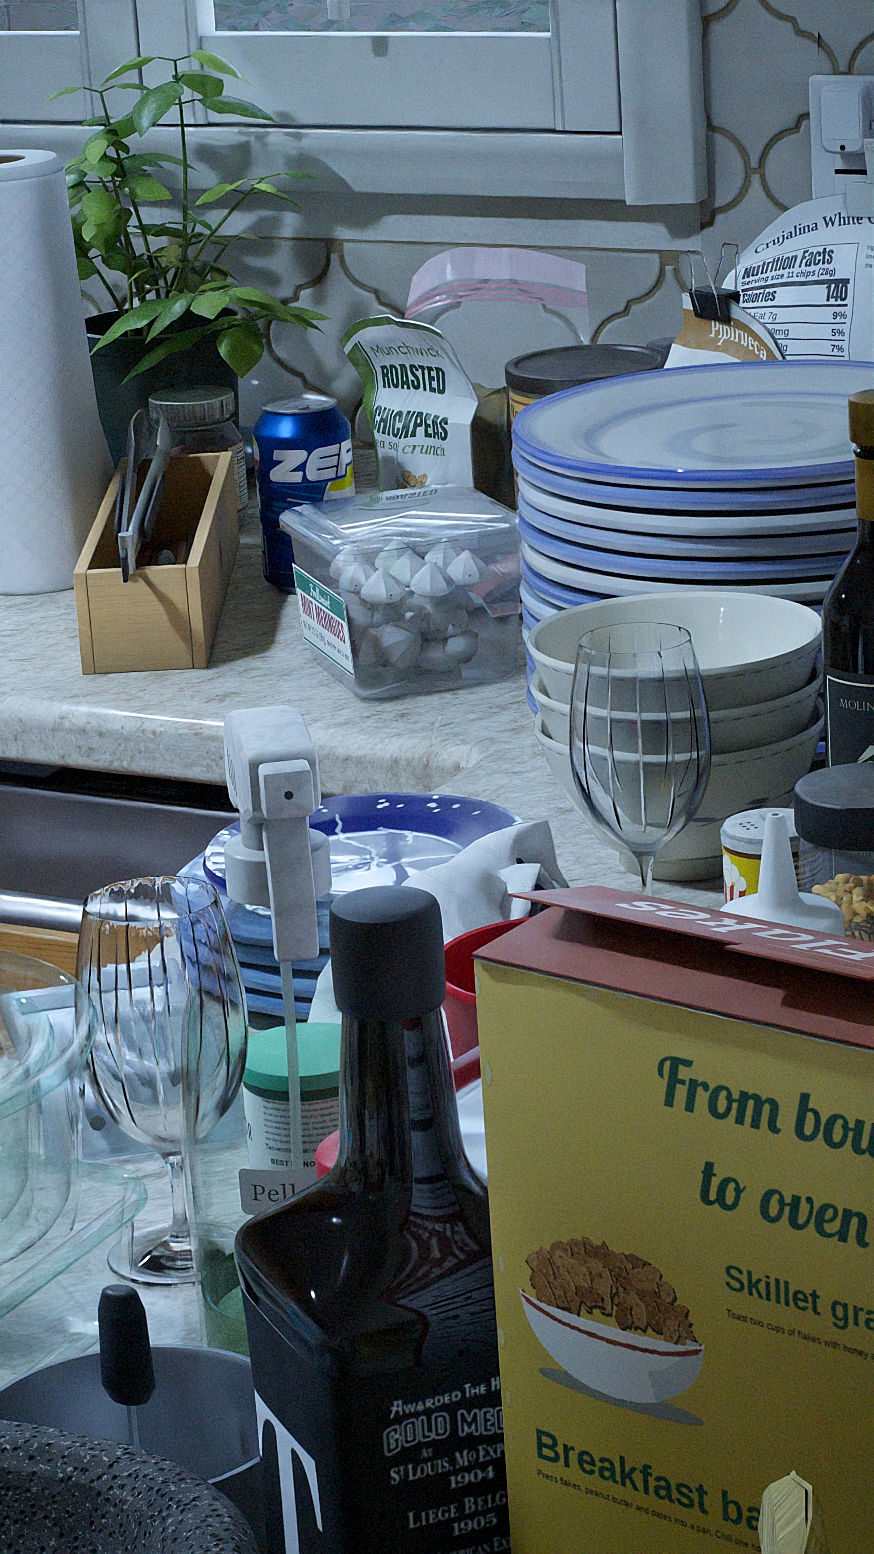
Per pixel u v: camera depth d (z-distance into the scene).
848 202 2.407
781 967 0.981
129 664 2.303
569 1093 1.003
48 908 2.230
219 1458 1.286
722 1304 0.988
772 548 1.968
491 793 2.038
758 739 1.838
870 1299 0.955
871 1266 0.952
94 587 2.288
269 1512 1.151
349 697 2.225
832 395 2.161
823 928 1.422
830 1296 0.963
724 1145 0.972
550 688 1.866
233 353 2.656
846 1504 0.979
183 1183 1.571
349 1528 1.089
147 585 2.287
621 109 2.620
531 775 2.063
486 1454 1.096
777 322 2.421
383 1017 1.076
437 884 1.685
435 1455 1.089
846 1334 0.963
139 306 2.693
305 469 2.416
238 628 2.385
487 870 1.697
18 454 2.466
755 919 1.014
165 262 2.687
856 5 2.549
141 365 2.692
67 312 2.462
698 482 1.963
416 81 2.697
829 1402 0.973
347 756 2.153
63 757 2.252
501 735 2.136
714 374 2.196
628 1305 1.010
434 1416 1.085
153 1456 1.118
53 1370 1.273
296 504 2.423
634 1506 1.030
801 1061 0.948
